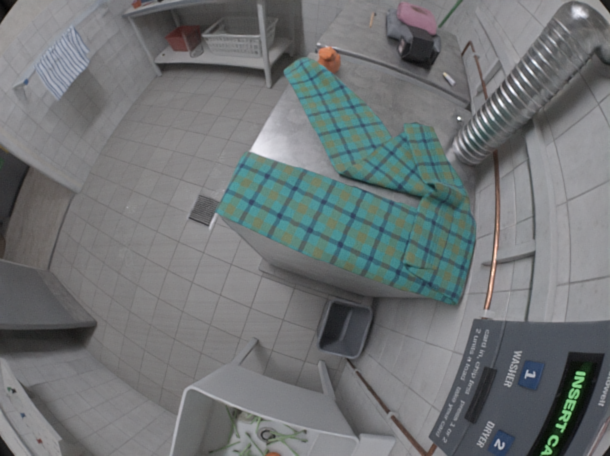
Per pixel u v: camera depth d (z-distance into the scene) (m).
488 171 0.555
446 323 0.555
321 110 0.556
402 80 0.615
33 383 0.442
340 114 0.555
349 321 1.347
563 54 0.143
